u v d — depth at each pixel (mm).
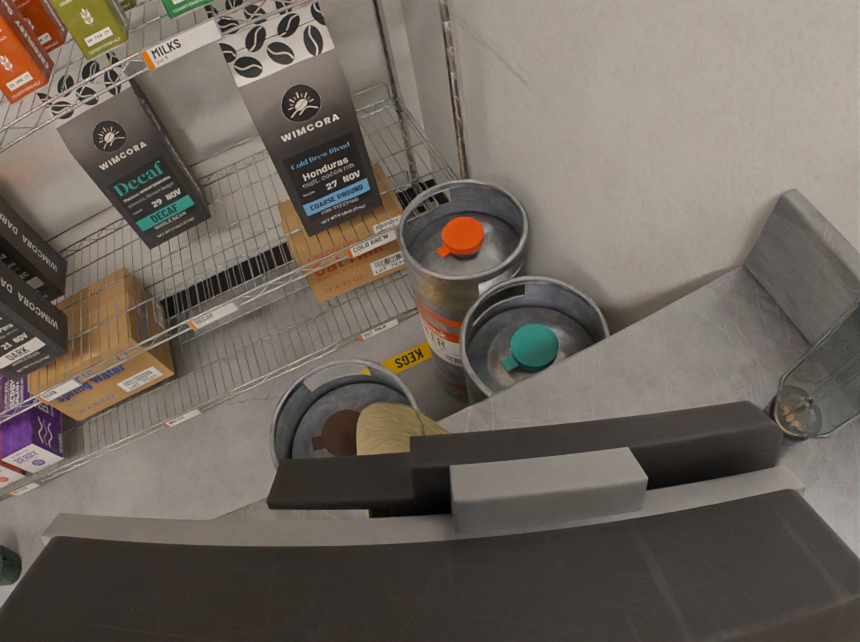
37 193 1113
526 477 57
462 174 1077
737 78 387
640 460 62
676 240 588
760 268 431
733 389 395
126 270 1339
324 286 1388
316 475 67
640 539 52
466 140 996
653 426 65
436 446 65
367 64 1265
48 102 597
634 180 620
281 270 1706
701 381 404
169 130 1169
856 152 305
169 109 1127
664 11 429
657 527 53
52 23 667
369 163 1039
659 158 551
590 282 883
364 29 1183
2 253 989
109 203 1241
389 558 52
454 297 920
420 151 1575
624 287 769
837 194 338
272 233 1584
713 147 458
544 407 415
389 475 67
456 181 986
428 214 1044
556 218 905
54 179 1111
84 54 623
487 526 56
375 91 1341
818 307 376
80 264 1337
